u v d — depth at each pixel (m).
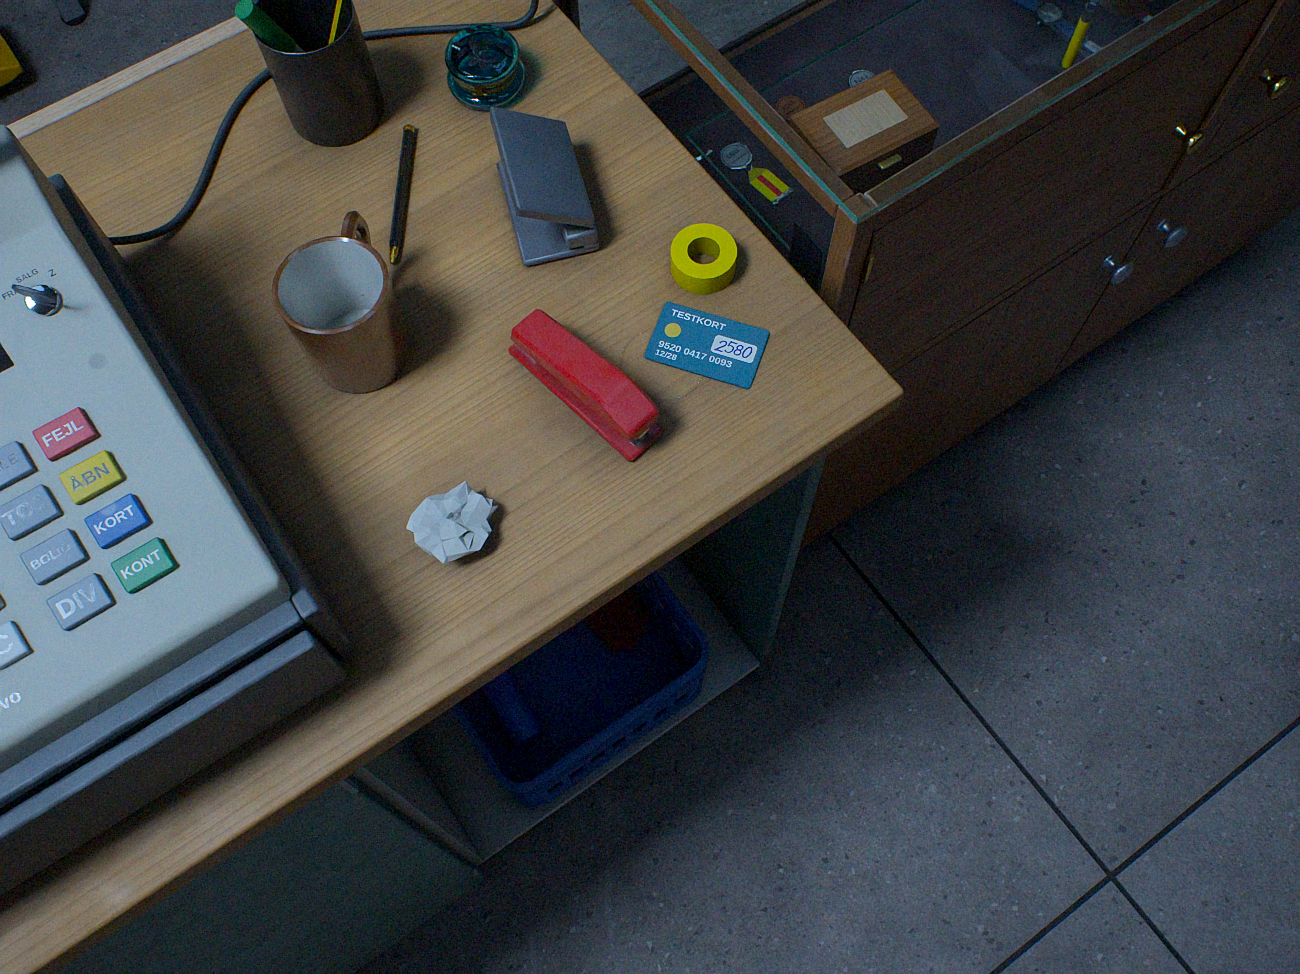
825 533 1.831
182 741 0.703
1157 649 1.744
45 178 0.798
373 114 0.977
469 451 0.865
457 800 1.558
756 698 1.718
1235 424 1.896
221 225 0.950
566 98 1.002
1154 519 1.829
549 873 1.620
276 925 1.069
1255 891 1.604
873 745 1.689
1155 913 1.593
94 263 0.761
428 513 0.813
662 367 0.893
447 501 0.818
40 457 0.687
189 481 0.694
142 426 0.698
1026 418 1.903
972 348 1.441
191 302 0.920
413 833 1.111
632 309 0.914
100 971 0.866
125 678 0.668
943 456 1.877
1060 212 1.241
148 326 0.785
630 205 0.955
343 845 0.997
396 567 0.828
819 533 1.710
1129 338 1.963
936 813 1.649
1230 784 1.663
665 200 0.957
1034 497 1.846
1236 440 1.884
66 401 0.696
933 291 1.194
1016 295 1.379
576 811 1.654
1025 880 1.612
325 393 0.886
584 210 0.899
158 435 0.698
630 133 0.986
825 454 0.885
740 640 1.645
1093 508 1.838
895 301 1.150
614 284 0.924
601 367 0.837
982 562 1.802
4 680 0.656
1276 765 1.673
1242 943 1.577
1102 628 1.758
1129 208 1.380
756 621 1.519
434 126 0.990
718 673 1.625
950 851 1.628
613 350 0.899
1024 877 1.613
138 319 0.787
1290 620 1.761
